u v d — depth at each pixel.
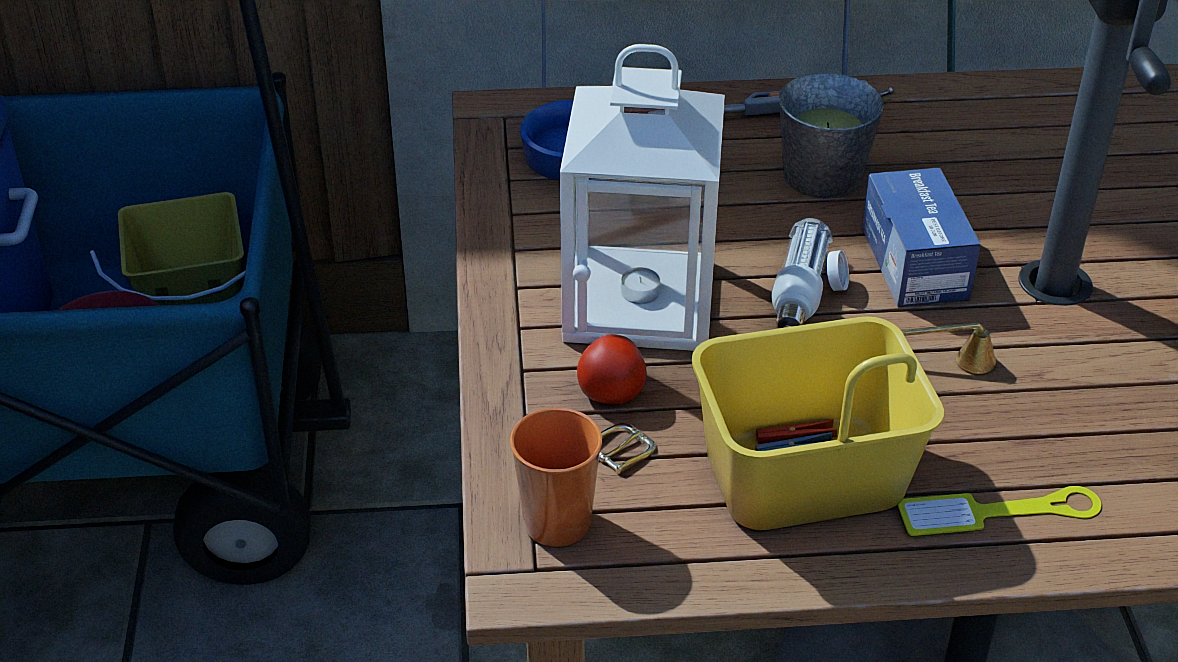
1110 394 1.542
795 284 1.590
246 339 1.942
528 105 1.909
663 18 2.386
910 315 1.628
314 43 2.368
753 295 1.650
